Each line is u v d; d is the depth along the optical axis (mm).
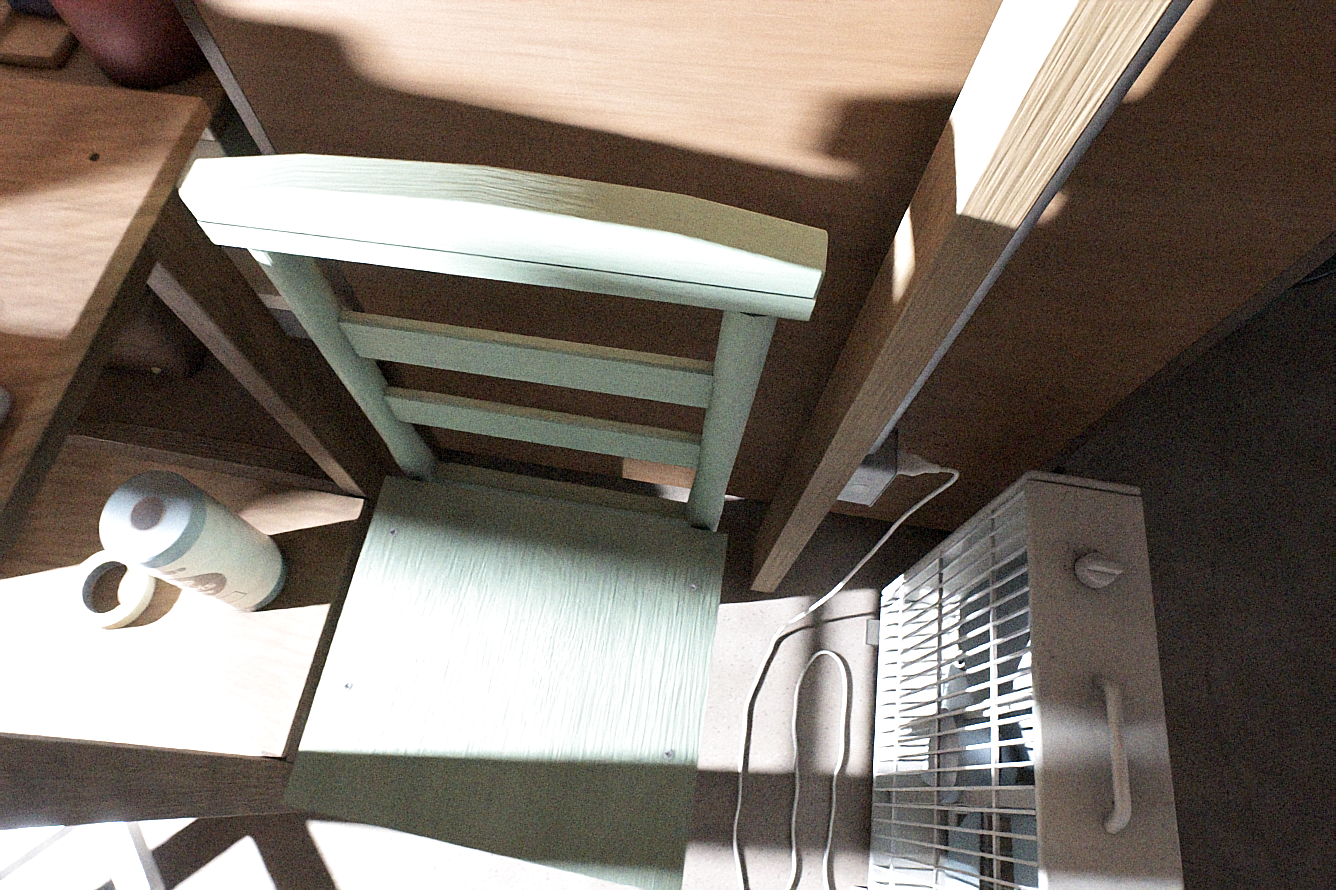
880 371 612
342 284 911
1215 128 508
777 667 1219
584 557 851
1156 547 1263
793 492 940
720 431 646
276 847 1151
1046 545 744
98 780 663
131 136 590
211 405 1481
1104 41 338
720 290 474
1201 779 1118
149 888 1015
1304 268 600
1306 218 558
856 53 511
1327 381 1369
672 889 713
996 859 719
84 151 586
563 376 637
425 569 856
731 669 1222
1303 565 1237
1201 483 1304
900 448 1005
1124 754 641
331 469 1068
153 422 1473
